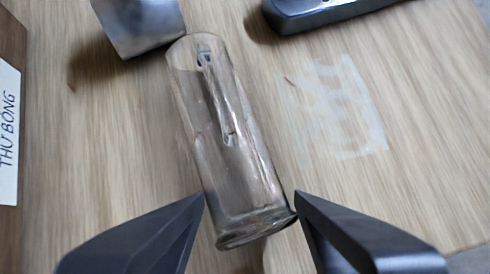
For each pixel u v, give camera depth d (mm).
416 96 200
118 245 75
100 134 169
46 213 151
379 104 194
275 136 179
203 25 205
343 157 178
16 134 155
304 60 202
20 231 143
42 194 154
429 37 221
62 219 151
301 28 202
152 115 176
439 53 216
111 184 159
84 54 187
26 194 153
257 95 188
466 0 239
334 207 107
